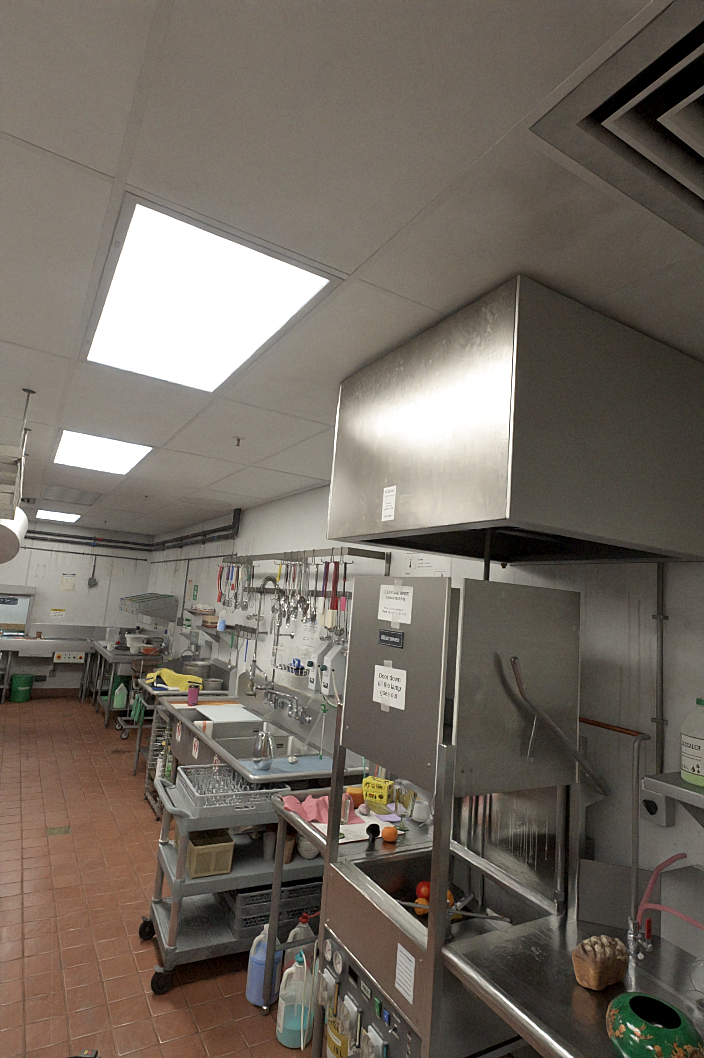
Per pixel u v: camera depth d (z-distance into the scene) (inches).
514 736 71.69
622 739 81.50
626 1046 49.29
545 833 81.11
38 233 59.09
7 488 147.80
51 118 44.28
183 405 110.16
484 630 70.60
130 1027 95.92
